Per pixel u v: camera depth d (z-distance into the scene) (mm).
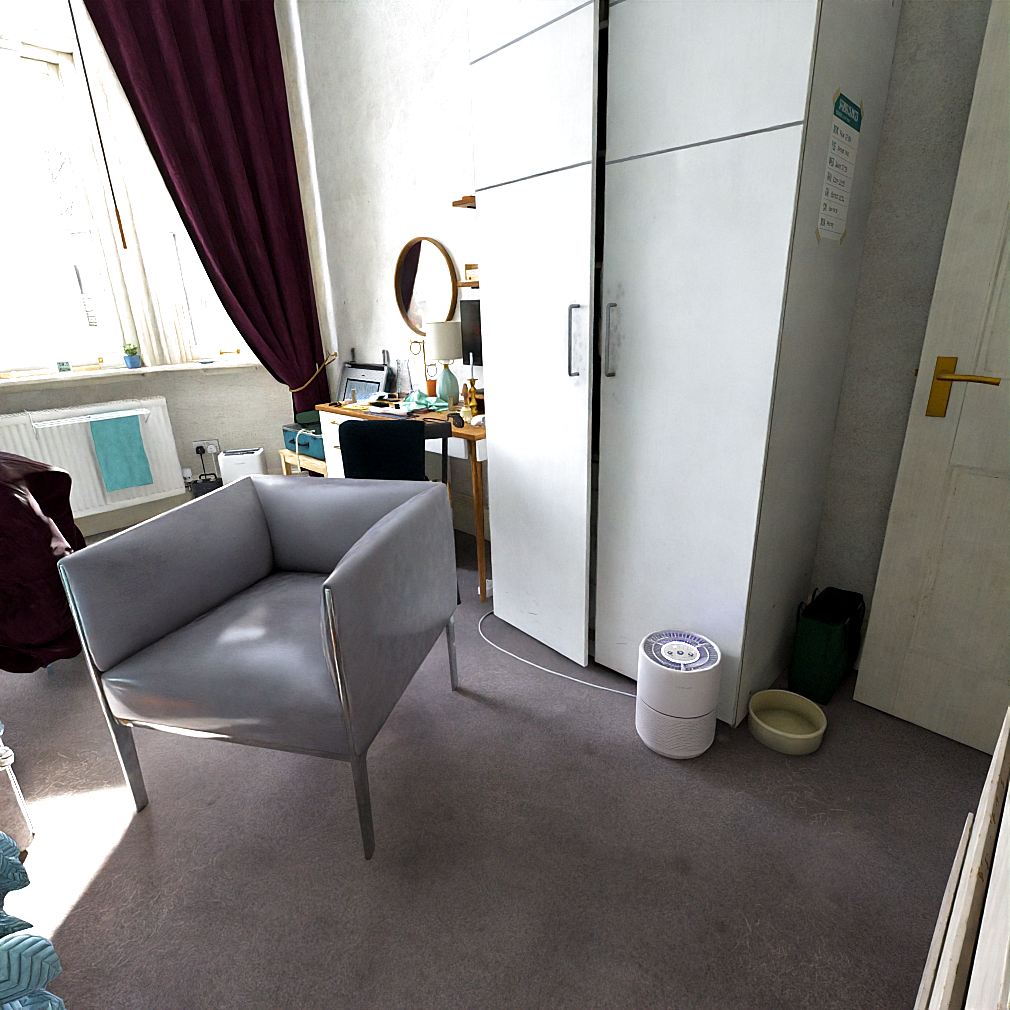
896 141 1590
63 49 2957
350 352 3680
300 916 1263
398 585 1423
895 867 1325
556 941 1197
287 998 1114
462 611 2476
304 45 3205
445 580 1756
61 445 3179
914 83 1535
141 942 1221
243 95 3057
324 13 3027
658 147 1446
